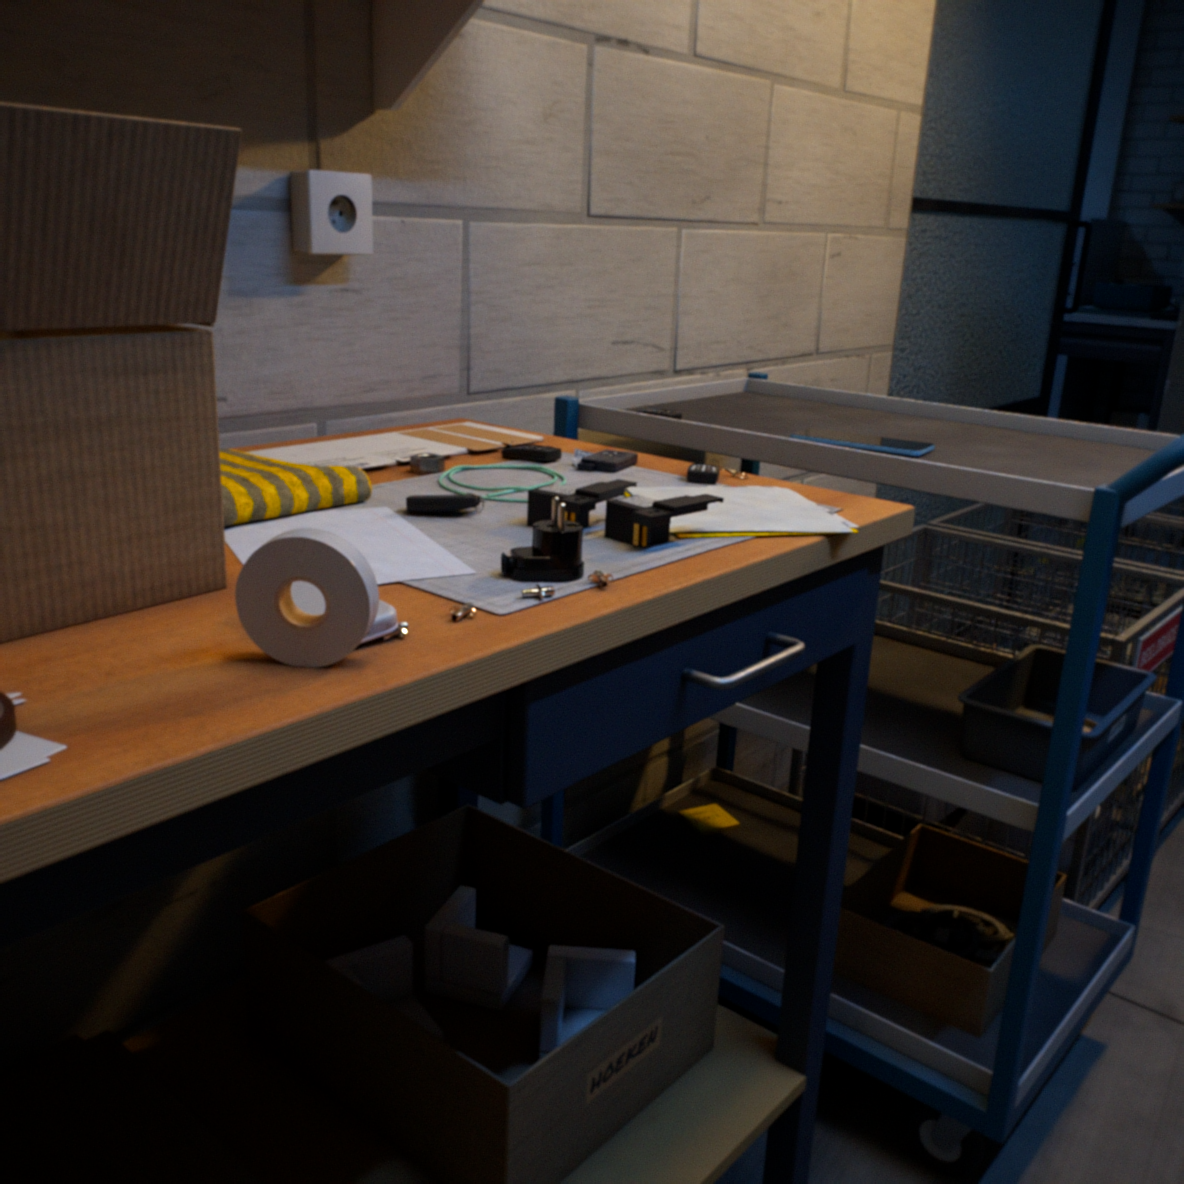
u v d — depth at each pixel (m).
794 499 1.101
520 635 0.728
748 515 1.032
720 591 0.886
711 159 1.799
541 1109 1.083
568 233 1.594
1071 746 1.217
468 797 1.600
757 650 0.977
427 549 0.897
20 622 0.682
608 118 1.602
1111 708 1.556
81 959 1.269
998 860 1.731
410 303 1.410
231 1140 1.174
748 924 1.693
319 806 0.663
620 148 1.634
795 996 1.282
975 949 1.619
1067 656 1.199
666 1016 1.229
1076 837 1.829
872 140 2.161
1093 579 1.166
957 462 1.395
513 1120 1.051
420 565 0.855
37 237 0.623
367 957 1.312
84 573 0.707
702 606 0.871
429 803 1.641
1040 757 1.370
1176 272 5.463
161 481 0.734
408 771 0.713
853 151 2.118
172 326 0.760
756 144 1.881
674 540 0.957
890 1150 1.524
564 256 1.598
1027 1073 1.391
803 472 2.246
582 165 1.586
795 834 1.950
